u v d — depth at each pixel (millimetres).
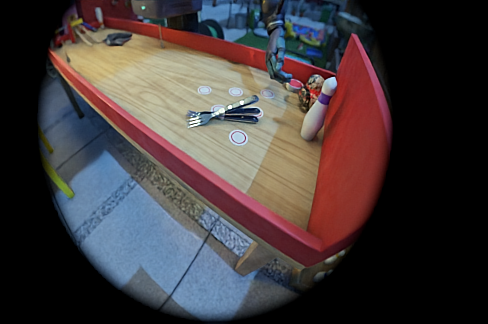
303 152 363
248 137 393
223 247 701
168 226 758
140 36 971
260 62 640
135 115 442
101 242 673
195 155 353
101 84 560
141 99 495
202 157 349
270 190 299
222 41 691
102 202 815
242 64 688
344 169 203
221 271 633
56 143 1080
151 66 661
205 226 765
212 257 671
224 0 6988
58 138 1117
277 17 462
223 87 553
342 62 452
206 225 770
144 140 323
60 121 1257
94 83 566
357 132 202
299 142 384
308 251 181
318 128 354
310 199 285
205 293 572
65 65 531
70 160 988
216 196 251
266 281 600
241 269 547
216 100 499
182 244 705
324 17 4417
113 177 928
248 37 2922
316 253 173
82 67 671
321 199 243
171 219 783
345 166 203
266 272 625
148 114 446
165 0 585
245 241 720
